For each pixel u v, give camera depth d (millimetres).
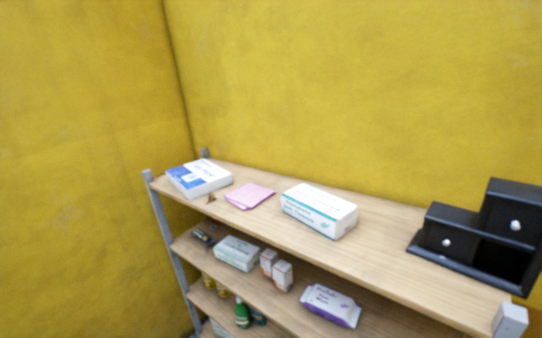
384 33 680
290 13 826
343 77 798
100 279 1221
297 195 806
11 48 833
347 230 715
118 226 1245
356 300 936
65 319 1126
